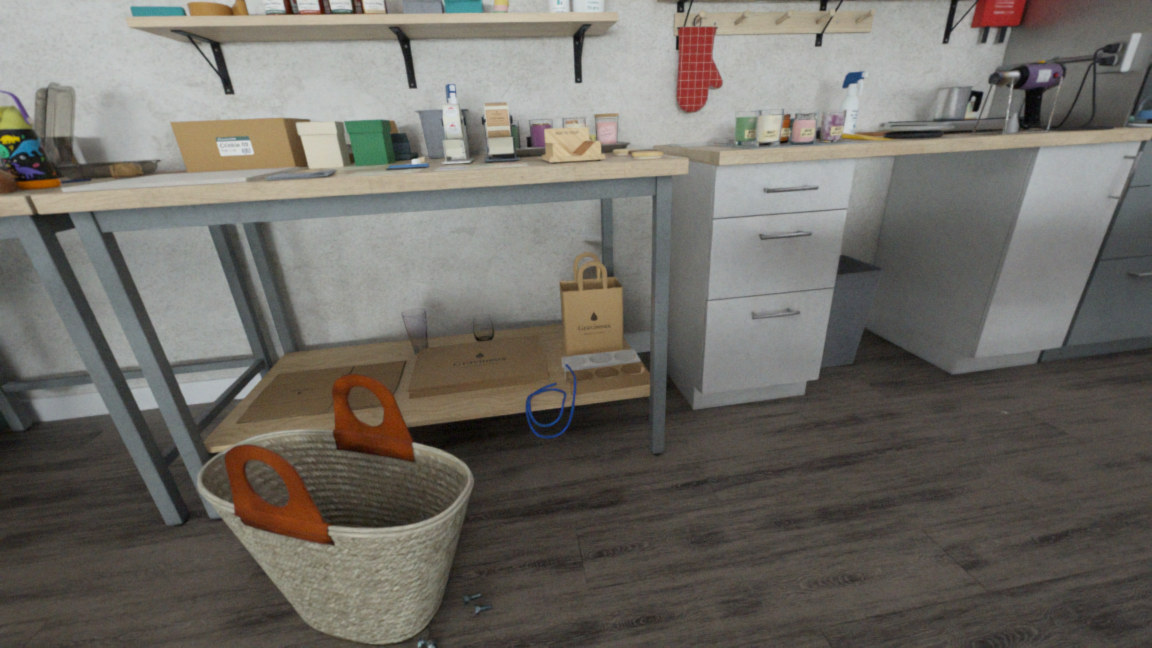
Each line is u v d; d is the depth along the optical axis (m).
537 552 1.217
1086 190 1.640
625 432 1.676
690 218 1.616
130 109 1.580
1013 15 1.918
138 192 0.998
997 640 0.969
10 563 1.255
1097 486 1.347
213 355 1.932
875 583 1.098
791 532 1.242
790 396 1.845
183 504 1.356
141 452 1.244
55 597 1.154
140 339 1.137
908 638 0.980
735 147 1.486
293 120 1.471
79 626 1.081
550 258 2.019
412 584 0.911
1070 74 1.796
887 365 2.041
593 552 1.210
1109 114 1.696
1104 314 1.878
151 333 1.158
